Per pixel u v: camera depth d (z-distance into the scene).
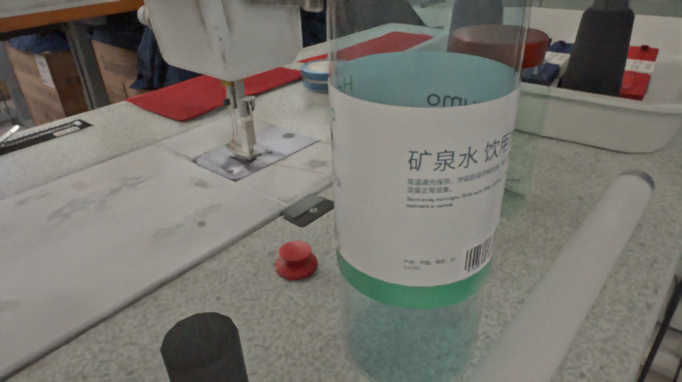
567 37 0.681
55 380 0.214
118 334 0.237
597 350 0.219
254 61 0.326
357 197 0.161
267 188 0.355
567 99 0.385
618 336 0.227
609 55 0.382
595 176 0.360
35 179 0.384
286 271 0.267
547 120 0.408
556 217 0.314
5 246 0.301
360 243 0.170
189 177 0.374
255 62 0.327
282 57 0.344
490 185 0.156
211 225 0.314
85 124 0.483
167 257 0.286
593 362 0.214
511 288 0.257
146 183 0.367
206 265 0.282
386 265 0.167
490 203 0.161
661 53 0.620
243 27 0.310
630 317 0.237
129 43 1.591
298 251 0.270
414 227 0.156
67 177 0.380
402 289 0.171
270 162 0.392
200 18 0.299
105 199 0.347
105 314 0.248
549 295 0.216
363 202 0.160
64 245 0.300
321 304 0.251
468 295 0.178
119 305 0.253
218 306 0.252
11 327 0.240
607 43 0.379
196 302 0.255
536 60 0.270
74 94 1.907
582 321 0.217
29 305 0.253
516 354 0.188
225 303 0.254
